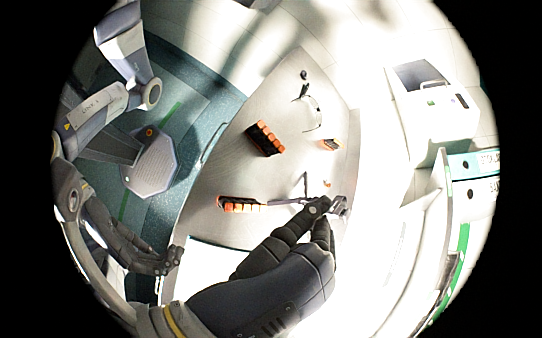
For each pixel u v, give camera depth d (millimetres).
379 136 612
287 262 61
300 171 472
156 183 615
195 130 1016
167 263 89
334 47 520
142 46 76
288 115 458
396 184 426
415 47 194
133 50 61
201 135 1050
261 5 333
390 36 258
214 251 256
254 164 362
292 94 485
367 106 778
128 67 77
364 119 760
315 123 559
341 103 808
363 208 512
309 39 535
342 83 728
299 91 515
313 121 551
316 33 481
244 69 919
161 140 653
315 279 53
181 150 933
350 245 456
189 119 981
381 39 312
